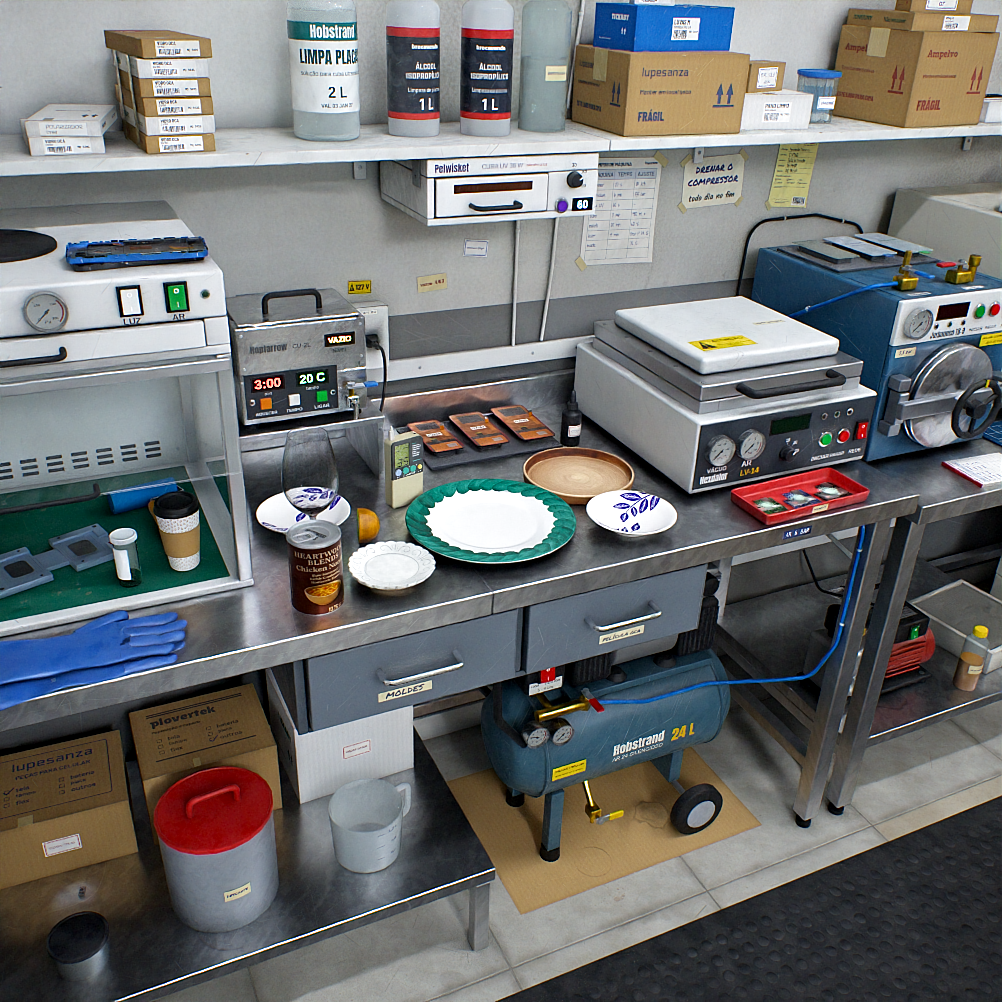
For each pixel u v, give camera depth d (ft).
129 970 5.295
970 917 6.604
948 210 6.971
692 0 6.168
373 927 6.388
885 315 6.080
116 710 6.651
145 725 6.218
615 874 6.828
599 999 5.982
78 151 4.478
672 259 6.960
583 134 5.592
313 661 4.567
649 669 6.693
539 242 6.456
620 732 6.552
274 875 5.678
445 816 6.333
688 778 7.671
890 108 6.386
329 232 5.838
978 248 6.805
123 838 5.906
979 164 7.804
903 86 6.270
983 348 6.436
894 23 6.243
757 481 6.000
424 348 6.440
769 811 7.399
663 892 6.711
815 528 5.649
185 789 5.588
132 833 5.916
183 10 5.019
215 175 5.430
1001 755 8.028
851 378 6.016
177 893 5.440
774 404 5.791
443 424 6.540
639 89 5.476
